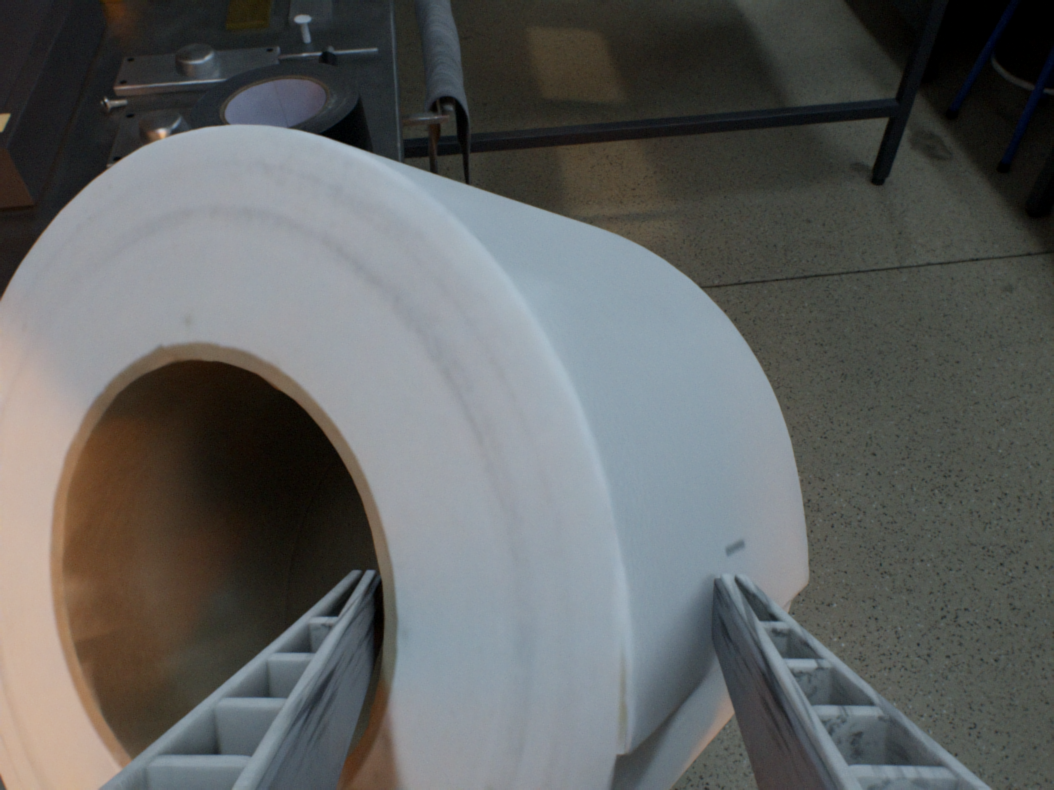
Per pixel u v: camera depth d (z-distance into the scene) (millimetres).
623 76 2580
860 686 104
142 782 88
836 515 1568
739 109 2449
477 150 2003
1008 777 1273
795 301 1935
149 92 798
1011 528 1544
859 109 2038
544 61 2647
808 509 1578
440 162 2313
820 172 2247
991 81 2511
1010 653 1394
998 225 2091
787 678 106
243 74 716
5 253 655
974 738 1309
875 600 1458
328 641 117
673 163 2287
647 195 2200
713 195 2194
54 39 757
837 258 2026
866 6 2826
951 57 2604
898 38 2686
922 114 2410
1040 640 1408
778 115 2026
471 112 2469
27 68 724
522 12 2855
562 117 2443
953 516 1562
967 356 1815
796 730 97
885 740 99
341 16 893
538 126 2416
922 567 1497
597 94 2518
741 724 123
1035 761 1286
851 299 1935
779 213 2140
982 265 1999
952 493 1594
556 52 2681
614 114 2447
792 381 1780
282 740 94
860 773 87
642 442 133
